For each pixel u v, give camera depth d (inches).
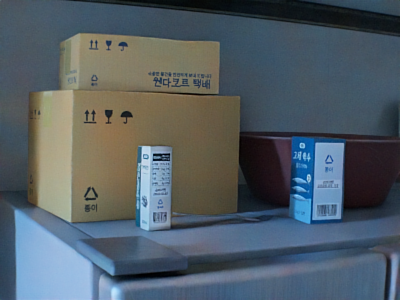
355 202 46.92
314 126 68.04
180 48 42.36
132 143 40.19
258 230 37.98
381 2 62.17
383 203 50.69
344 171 45.51
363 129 71.19
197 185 42.72
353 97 70.25
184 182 42.21
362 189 46.56
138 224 37.83
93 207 39.15
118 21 57.47
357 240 35.80
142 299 26.65
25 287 40.90
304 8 64.85
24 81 53.98
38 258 37.44
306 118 67.50
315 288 30.76
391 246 34.48
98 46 40.21
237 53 63.24
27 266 40.16
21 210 42.46
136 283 26.66
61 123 39.70
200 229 37.87
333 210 40.92
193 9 60.48
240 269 29.19
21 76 53.83
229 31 62.68
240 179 64.30
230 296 28.59
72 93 38.06
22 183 54.47
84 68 39.97
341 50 69.11
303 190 41.32
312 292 30.70
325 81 68.35
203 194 42.99
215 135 43.18
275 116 65.71
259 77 64.56
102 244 29.68
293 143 42.71
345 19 68.11
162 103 41.07
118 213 40.01
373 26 70.24
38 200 44.11
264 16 64.00
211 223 40.02
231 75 63.09
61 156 39.73
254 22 63.90
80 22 55.87
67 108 38.73
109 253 27.85
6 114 53.46
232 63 63.05
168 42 42.00
